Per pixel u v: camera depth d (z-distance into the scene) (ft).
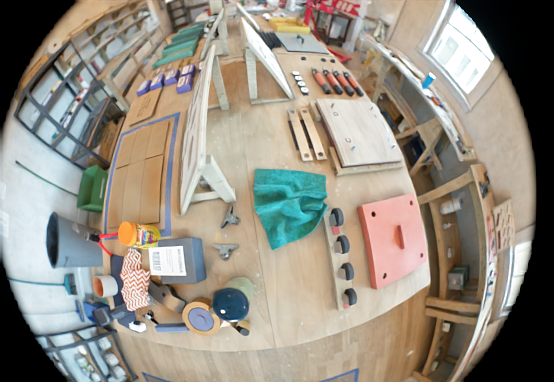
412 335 2.887
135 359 2.621
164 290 1.227
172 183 1.669
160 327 1.060
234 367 2.991
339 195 1.622
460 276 2.137
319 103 1.821
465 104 2.028
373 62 4.508
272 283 1.373
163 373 2.597
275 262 1.432
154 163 1.726
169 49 2.729
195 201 1.585
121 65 4.672
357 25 5.512
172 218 1.551
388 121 5.493
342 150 1.606
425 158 3.863
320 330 1.206
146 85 2.154
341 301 1.230
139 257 1.397
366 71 5.266
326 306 1.288
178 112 2.005
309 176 1.669
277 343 1.173
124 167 1.726
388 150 1.628
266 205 1.484
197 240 1.370
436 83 3.005
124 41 4.582
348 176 1.687
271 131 1.859
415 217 1.420
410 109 4.545
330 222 1.420
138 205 1.566
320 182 1.648
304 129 1.860
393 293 1.272
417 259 1.270
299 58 2.457
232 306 0.898
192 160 0.857
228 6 6.003
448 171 3.788
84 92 2.607
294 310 1.287
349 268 1.160
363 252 1.438
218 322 1.100
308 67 2.346
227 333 1.205
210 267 1.413
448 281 2.623
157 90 2.158
